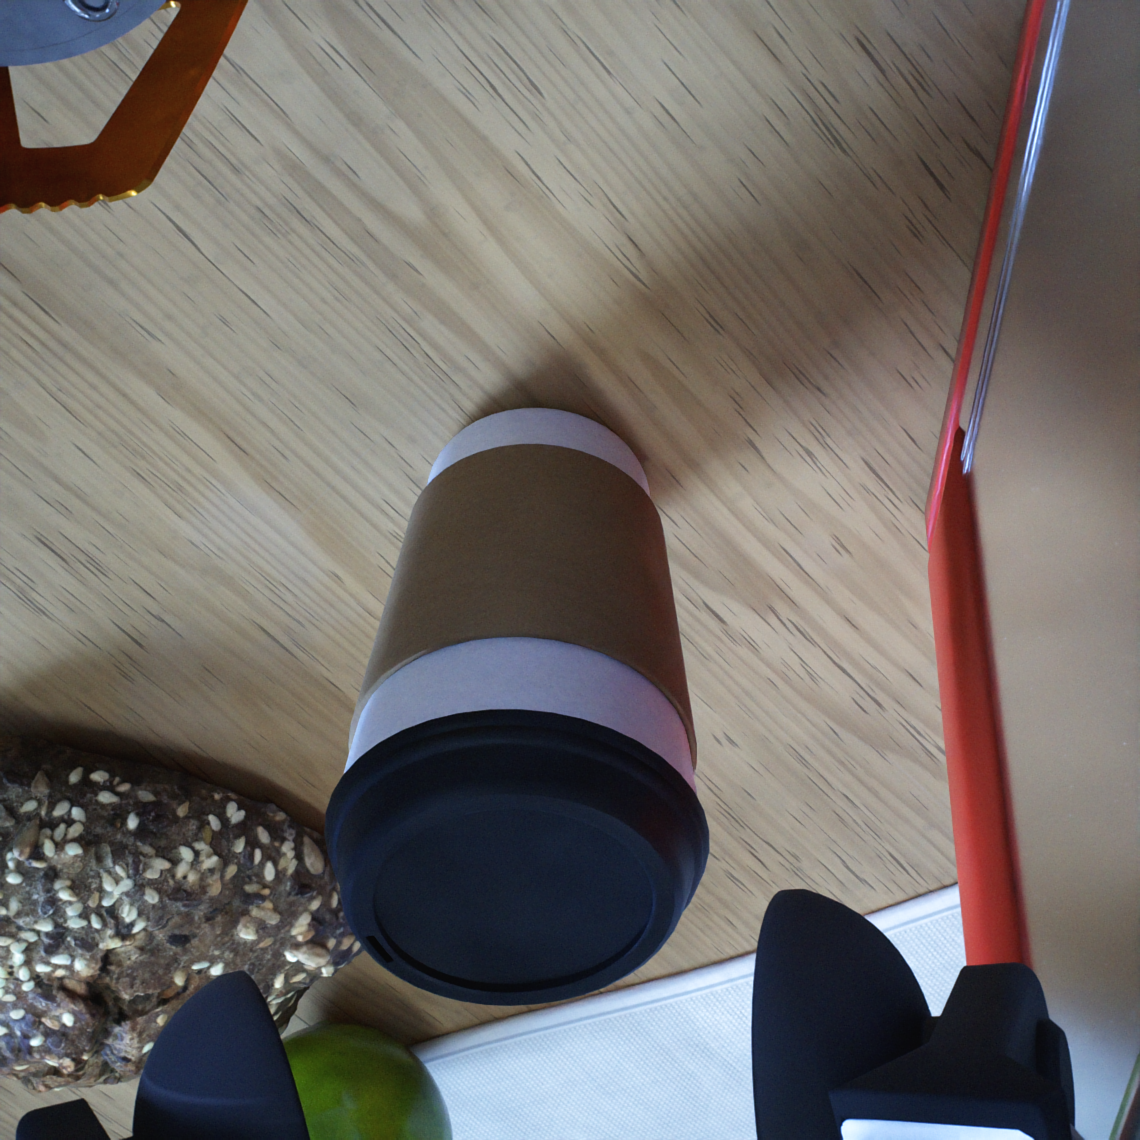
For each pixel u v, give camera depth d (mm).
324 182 477
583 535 477
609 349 502
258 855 578
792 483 525
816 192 476
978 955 428
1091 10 391
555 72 460
